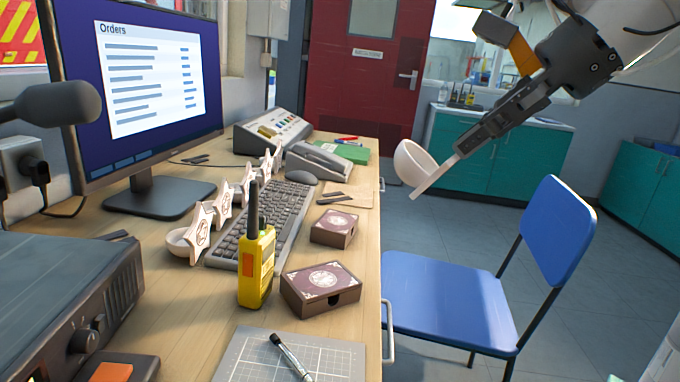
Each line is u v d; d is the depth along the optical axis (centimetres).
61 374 34.6
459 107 315.5
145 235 69.0
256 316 52.0
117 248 47.8
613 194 330.7
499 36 35.9
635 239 290.1
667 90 313.2
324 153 110.5
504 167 309.4
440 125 302.5
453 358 146.5
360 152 142.1
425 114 343.8
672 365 43.1
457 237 254.8
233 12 171.7
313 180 105.5
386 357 143.2
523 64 36.5
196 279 58.3
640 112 322.4
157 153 75.2
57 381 34.0
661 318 188.3
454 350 150.9
